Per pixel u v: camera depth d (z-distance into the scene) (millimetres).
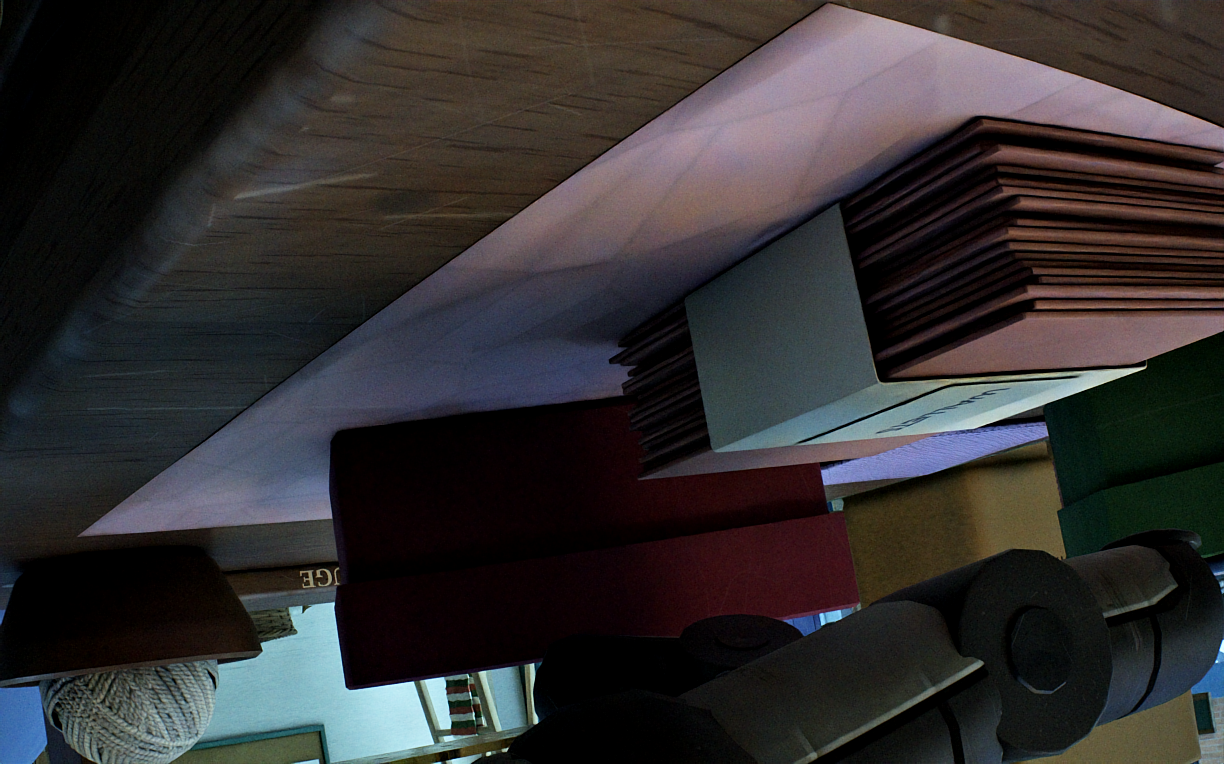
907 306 182
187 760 4006
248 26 133
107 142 175
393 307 206
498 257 190
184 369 220
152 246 163
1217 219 186
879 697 154
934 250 177
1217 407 371
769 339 206
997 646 163
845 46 137
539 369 270
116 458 284
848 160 174
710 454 231
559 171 161
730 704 150
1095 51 148
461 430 300
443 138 144
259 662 4275
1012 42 142
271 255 171
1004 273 165
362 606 282
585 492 303
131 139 165
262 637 2561
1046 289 159
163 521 388
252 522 422
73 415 237
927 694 155
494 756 144
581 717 147
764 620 249
